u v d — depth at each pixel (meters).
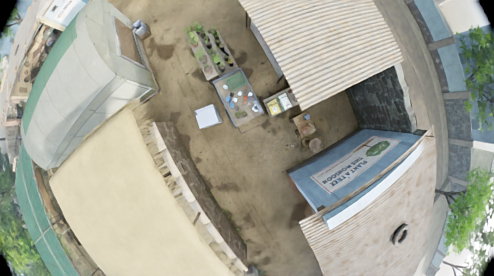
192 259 2.419
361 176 2.589
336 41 2.060
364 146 3.485
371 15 1.861
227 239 4.104
